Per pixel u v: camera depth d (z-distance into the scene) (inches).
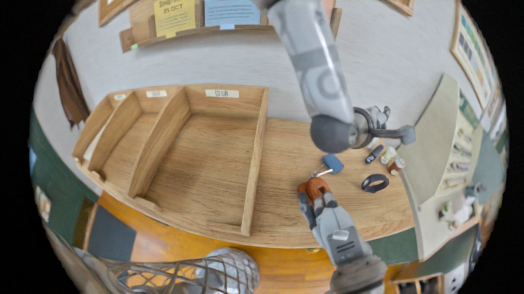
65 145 14.61
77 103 12.46
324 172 12.65
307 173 12.76
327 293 3.88
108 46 9.07
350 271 3.43
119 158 11.31
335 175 12.76
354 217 9.89
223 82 15.41
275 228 9.30
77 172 20.84
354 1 7.34
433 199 13.06
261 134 10.76
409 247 10.84
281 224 9.53
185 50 12.32
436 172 10.60
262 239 8.68
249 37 11.58
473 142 10.25
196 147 13.74
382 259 15.14
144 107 16.56
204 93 14.99
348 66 12.58
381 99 14.57
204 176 11.66
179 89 13.64
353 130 5.29
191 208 9.58
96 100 16.25
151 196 9.50
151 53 11.95
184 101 14.97
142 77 14.29
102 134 9.79
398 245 13.24
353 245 4.40
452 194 12.78
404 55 9.63
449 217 9.59
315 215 6.29
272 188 11.53
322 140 5.62
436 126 11.15
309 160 13.80
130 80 14.35
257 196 10.95
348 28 9.63
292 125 17.24
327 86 4.42
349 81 13.82
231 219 9.47
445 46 5.47
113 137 11.77
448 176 12.10
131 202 8.58
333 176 12.68
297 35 3.74
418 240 9.73
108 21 5.96
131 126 15.09
